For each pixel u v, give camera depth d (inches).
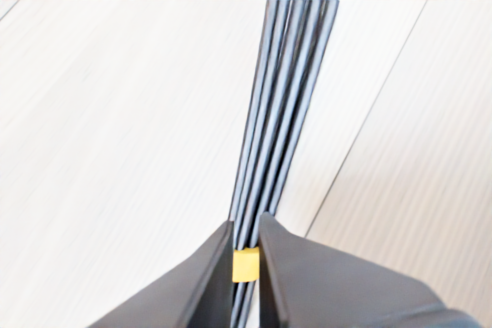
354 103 7.29
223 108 7.29
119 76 7.47
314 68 7.24
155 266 6.63
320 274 3.08
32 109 7.33
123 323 2.83
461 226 6.73
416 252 6.63
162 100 7.34
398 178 6.93
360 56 7.54
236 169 7.00
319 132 7.16
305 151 7.07
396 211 6.79
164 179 6.97
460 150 7.06
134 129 7.21
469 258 6.60
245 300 6.28
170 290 3.21
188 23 7.75
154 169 7.02
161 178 6.98
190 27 7.72
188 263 3.70
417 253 6.62
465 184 6.90
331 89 7.37
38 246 6.74
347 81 7.41
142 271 6.61
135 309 3.00
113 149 7.12
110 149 7.12
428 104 7.28
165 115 7.27
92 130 7.21
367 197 6.86
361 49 7.58
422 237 6.69
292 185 6.92
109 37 7.68
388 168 6.98
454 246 6.65
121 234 6.76
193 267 3.59
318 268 3.19
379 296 2.66
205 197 6.89
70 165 7.06
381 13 7.78
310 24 7.34
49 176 7.02
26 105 7.35
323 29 7.42
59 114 7.30
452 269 6.56
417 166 6.99
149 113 7.28
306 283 2.97
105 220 6.82
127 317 2.90
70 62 7.55
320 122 7.20
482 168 6.97
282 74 6.89
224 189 6.91
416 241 6.67
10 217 6.86
